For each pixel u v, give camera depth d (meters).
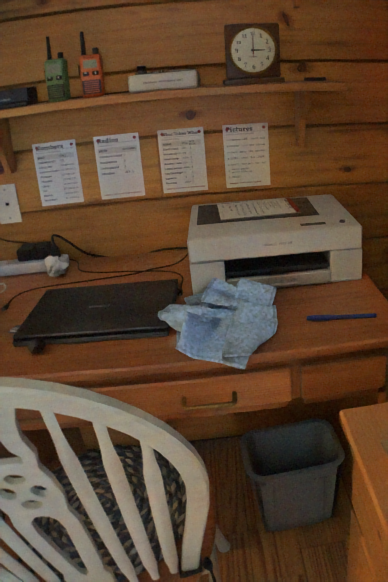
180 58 1.198
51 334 0.887
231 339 0.872
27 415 0.832
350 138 1.366
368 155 1.395
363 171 1.411
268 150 1.335
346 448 1.419
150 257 1.312
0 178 1.214
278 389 0.909
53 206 1.275
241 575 1.168
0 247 1.284
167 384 0.861
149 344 0.893
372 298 1.051
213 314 0.982
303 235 1.075
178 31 1.171
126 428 0.471
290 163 1.362
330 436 1.309
